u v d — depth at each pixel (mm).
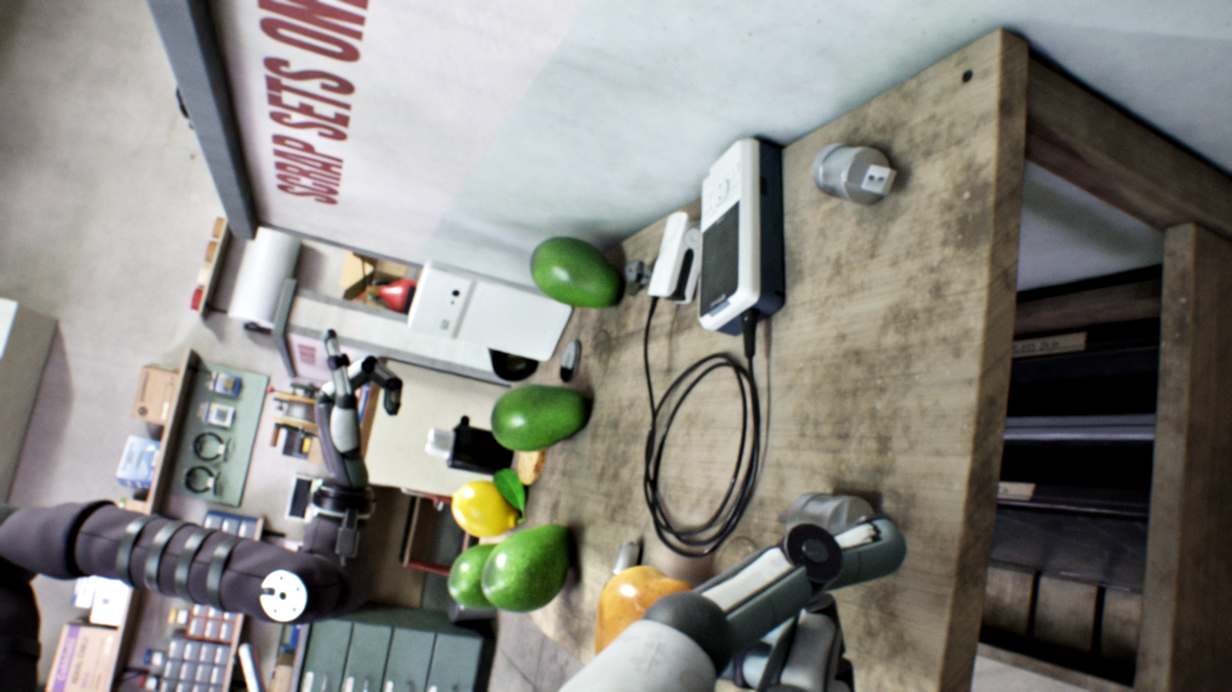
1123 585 811
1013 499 704
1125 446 625
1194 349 372
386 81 497
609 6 375
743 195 456
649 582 414
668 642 153
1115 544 689
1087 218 492
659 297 557
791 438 402
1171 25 301
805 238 434
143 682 3027
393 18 418
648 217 668
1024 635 953
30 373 2959
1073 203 476
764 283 435
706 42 391
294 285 1957
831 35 363
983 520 287
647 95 458
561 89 470
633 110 481
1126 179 359
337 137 606
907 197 357
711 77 424
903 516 312
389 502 3617
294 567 682
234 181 705
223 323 3412
